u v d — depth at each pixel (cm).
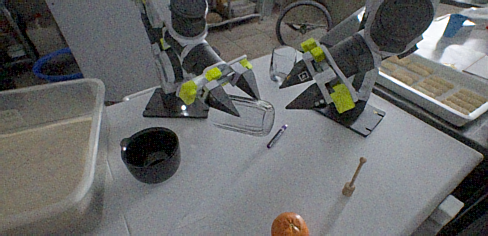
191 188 50.1
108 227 43.9
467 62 97.6
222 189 50.1
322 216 45.9
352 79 58.0
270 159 56.1
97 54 172.2
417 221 45.9
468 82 82.2
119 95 195.8
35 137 53.6
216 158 56.1
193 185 50.7
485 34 126.9
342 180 52.0
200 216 45.7
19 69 257.3
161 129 52.3
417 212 46.8
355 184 51.3
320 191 50.0
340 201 48.3
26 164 48.1
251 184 51.0
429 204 48.2
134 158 51.4
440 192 50.3
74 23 158.0
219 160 55.7
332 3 253.0
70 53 237.8
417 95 74.9
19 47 249.9
